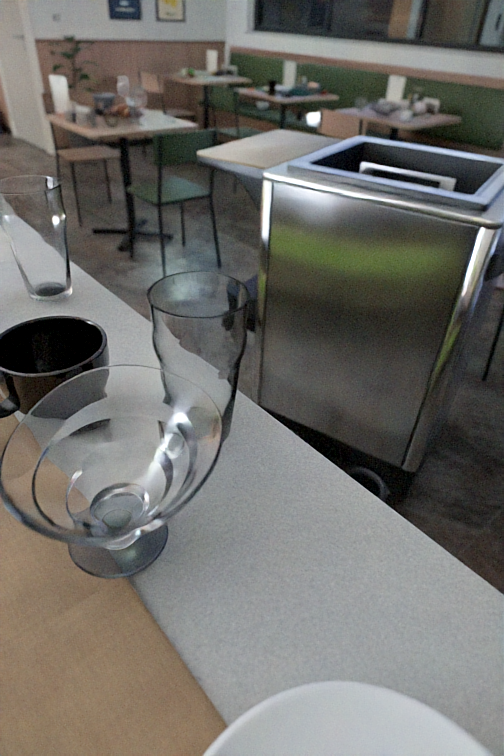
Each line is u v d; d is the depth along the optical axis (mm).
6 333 477
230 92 4049
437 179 1340
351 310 1330
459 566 378
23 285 716
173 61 5591
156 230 3644
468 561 1522
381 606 350
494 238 1063
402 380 1351
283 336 1502
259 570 368
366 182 1192
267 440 480
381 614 345
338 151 1439
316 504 420
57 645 316
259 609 344
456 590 362
